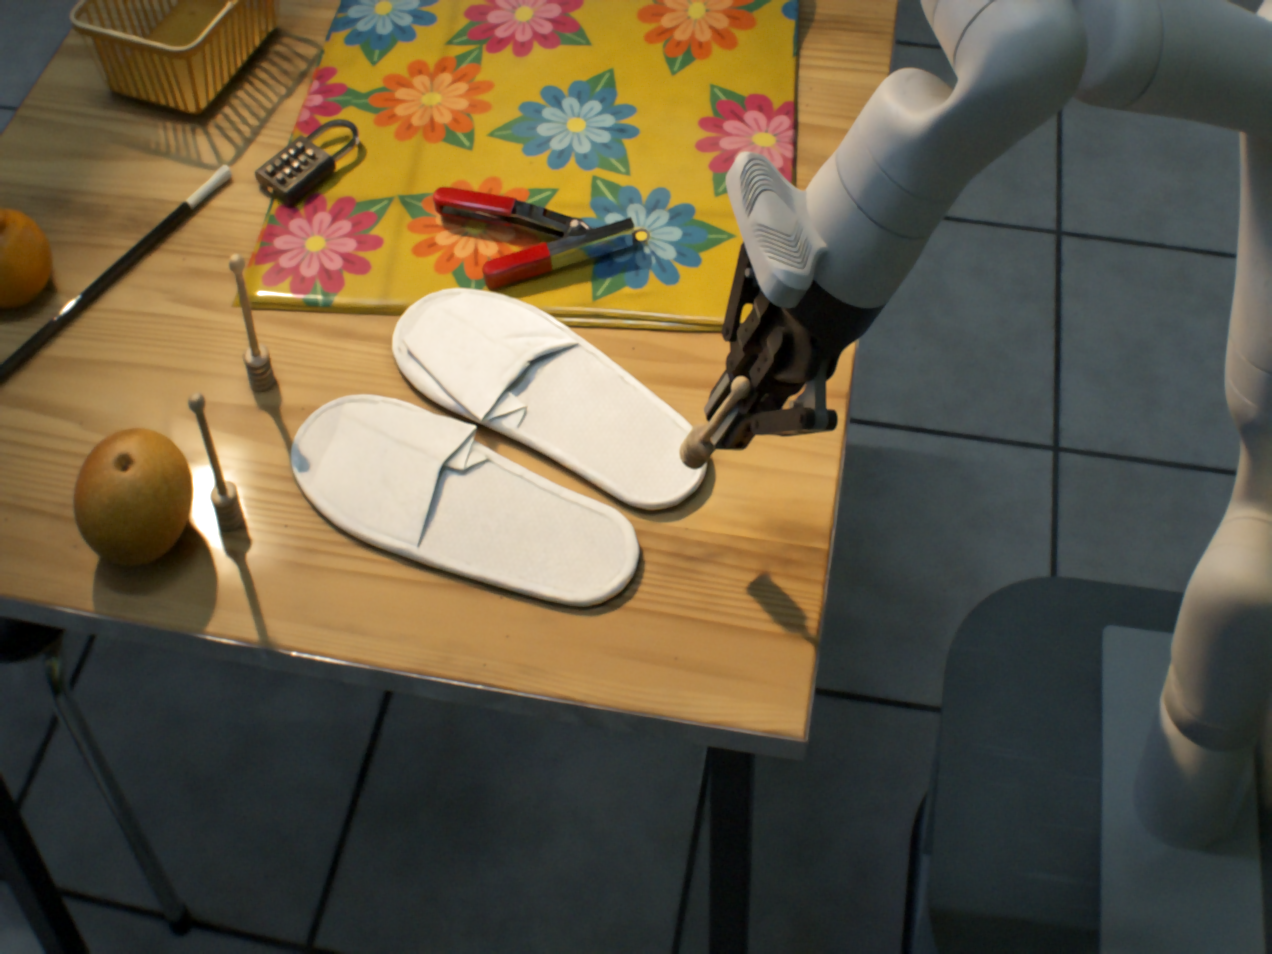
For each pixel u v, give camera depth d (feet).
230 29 5.066
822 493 3.840
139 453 3.591
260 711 6.399
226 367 4.126
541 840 6.028
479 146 4.670
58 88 4.907
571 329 4.202
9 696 6.436
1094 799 4.983
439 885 5.909
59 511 3.821
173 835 6.036
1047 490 7.098
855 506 7.055
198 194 4.519
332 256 4.375
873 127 2.961
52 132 4.766
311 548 3.747
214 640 3.588
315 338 4.191
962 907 4.757
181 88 4.686
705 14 5.018
